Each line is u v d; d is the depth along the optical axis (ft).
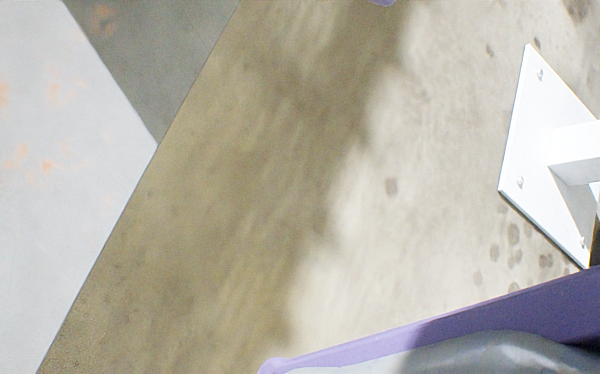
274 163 5.160
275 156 5.172
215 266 4.778
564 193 7.212
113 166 1.108
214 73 4.942
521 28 7.188
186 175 4.725
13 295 0.995
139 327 4.407
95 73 1.107
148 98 1.157
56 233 1.043
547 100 7.216
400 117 5.981
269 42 5.255
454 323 0.184
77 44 1.094
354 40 5.754
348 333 5.391
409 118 6.045
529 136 6.954
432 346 0.187
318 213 5.348
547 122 7.170
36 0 1.062
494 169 6.654
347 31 5.720
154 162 4.597
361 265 5.542
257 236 5.003
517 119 6.866
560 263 7.134
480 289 6.349
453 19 6.549
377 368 0.197
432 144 6.179
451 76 6.436
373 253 5.630
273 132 5.185
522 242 6.790
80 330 4.183
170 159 4.668
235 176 4.951
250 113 5.084
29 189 1.026
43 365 4.028
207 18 1.241
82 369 4.161
